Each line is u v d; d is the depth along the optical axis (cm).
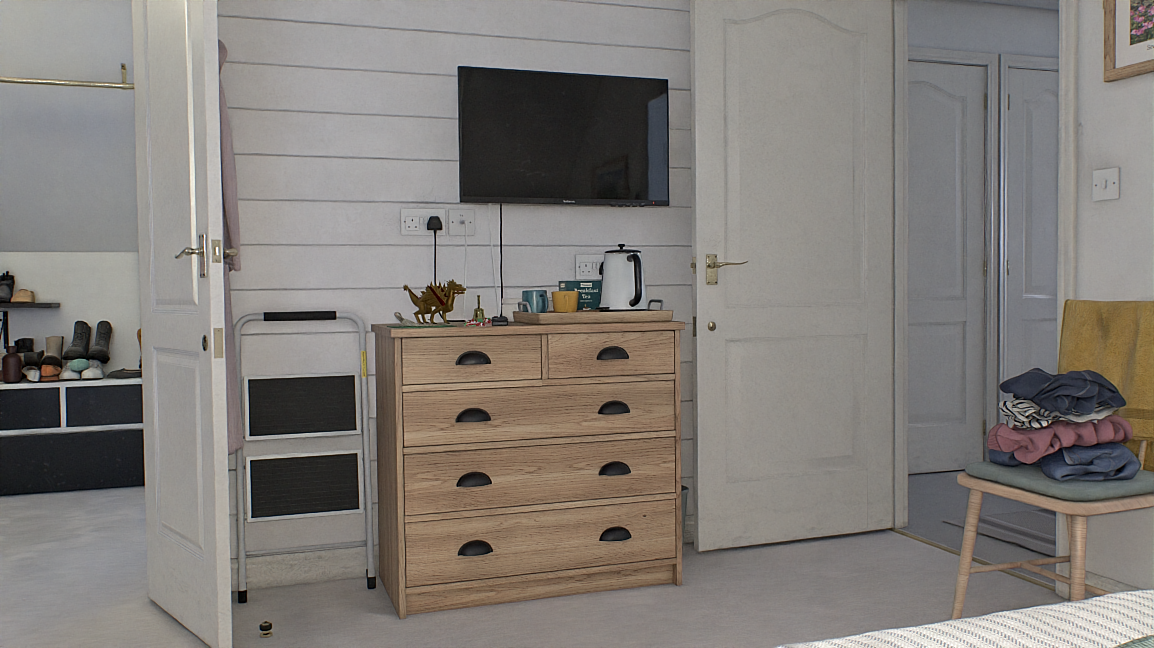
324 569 310.0
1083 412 233.3
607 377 291.3
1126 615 86.7
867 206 355.7
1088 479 232.2
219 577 245.2
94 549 351.4
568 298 309.1
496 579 281.9
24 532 377.5
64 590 303.4
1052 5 481.0
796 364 346.9
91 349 469.7
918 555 331.6
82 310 491.8
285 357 305.7
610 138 324.1
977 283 478.7
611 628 264.1
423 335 271.7
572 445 288.5
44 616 279.2
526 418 283.6
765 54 338.7
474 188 309.5
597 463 291.2
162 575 280.5
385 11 312.6
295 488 297.1
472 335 276.4
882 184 357.8
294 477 297.5
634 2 340.4
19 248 480.0
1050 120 490.7
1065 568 284.8
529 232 330.5
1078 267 280.1
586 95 320.9
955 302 474.7
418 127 317.2
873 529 360.8
